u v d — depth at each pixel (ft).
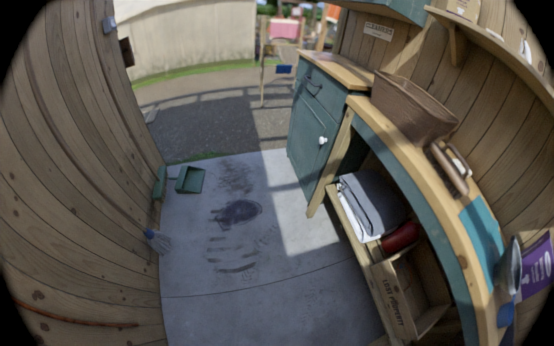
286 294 2.904
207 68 10.211
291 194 4.353
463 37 0.681
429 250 1.745
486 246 0.692
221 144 5.327
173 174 4.423
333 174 2.726
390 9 1.085
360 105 1.686
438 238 0.967
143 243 2.574
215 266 3.113
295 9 14.965
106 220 1.688
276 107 7.010
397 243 1.936
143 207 2.880
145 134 3.278
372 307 2.713
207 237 3.472
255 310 2.664
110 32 1.323
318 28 22.251
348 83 1.776
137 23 5.729
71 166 1.094
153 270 2.625
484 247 0.689
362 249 2.216
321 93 2.495
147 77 9.048
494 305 0.356
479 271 0.582
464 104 1.119
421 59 1.463
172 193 4.046
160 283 2.682
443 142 1.525
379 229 2.013
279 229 3.754
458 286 0.701
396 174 1.385
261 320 2.552
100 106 1.624
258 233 3.655
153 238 2.510
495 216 0.878
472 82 0.913
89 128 1.425
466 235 0.773
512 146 0.618
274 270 3.189
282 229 3.759
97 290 1.062
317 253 3.465
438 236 0.968
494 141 0.845
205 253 3.250
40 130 0.529
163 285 2.671
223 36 8.875
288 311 2.695
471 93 0.979
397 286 1.506
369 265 2.067
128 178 2.476
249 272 3.120
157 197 3.123
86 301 0.796
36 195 0.501
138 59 7.737
